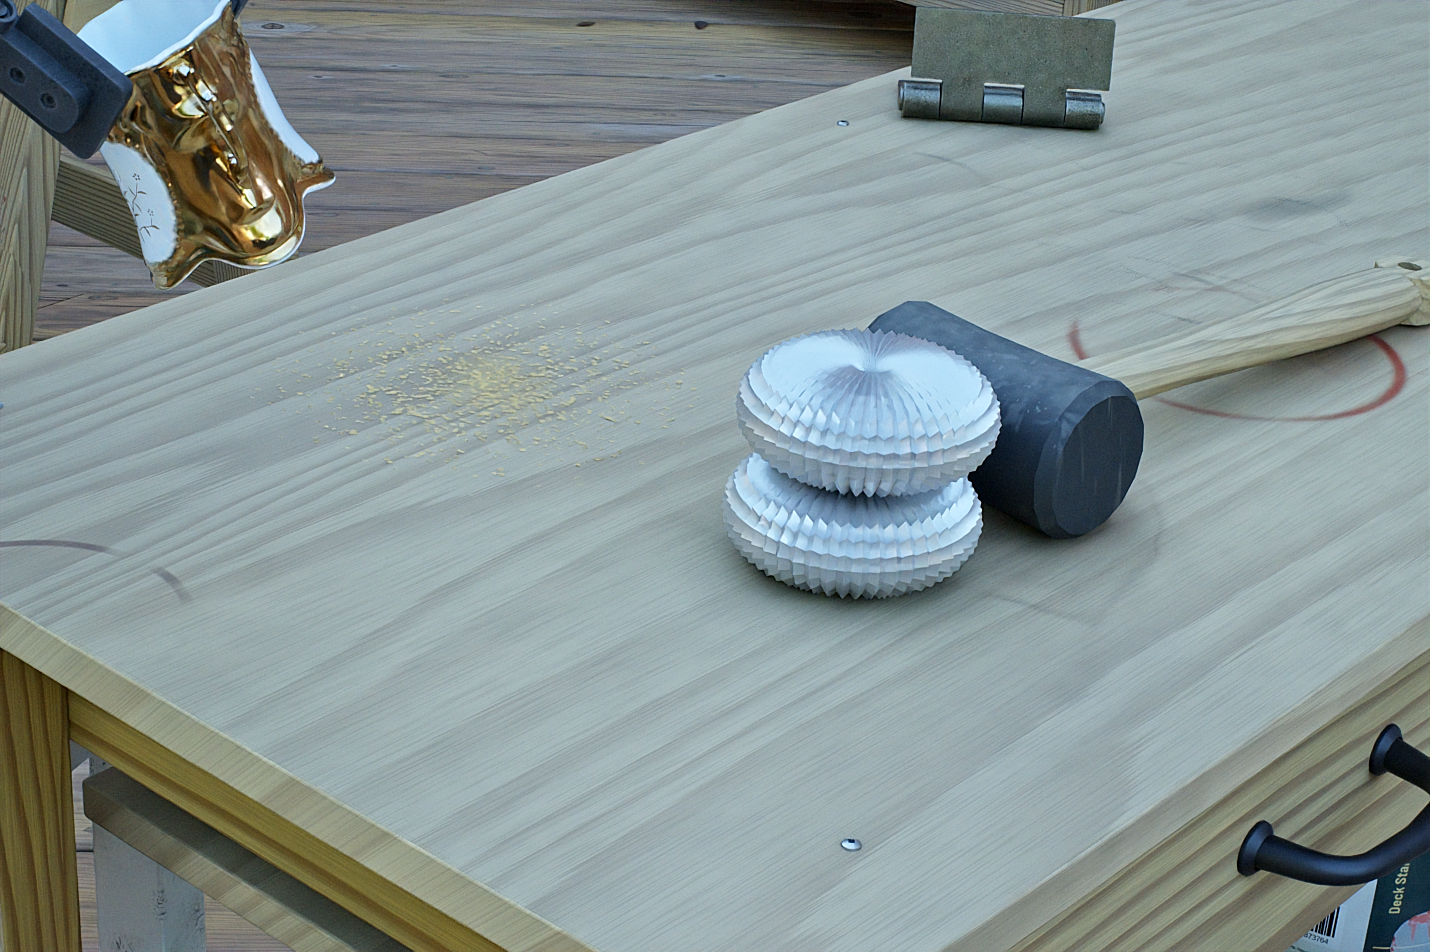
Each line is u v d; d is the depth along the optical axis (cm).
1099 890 90.6
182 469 100.9
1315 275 125.6
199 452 102.2
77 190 281.8
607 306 117.1
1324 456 108.0
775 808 83.0
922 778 85.0
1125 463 99.8
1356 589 98.0
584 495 101.0
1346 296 115.9
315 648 89.8
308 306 115.2
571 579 95.2
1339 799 104.3
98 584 92.7
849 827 82.3
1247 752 88.6
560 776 83.8
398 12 430.9
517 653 90.4
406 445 103.8
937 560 93.8
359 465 102.1
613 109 393.4
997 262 124.5
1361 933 177.3
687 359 112.6
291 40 414.3
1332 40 160.3
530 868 79.3
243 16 423.9
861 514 93.2
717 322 116.2
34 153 236.4
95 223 281.4
